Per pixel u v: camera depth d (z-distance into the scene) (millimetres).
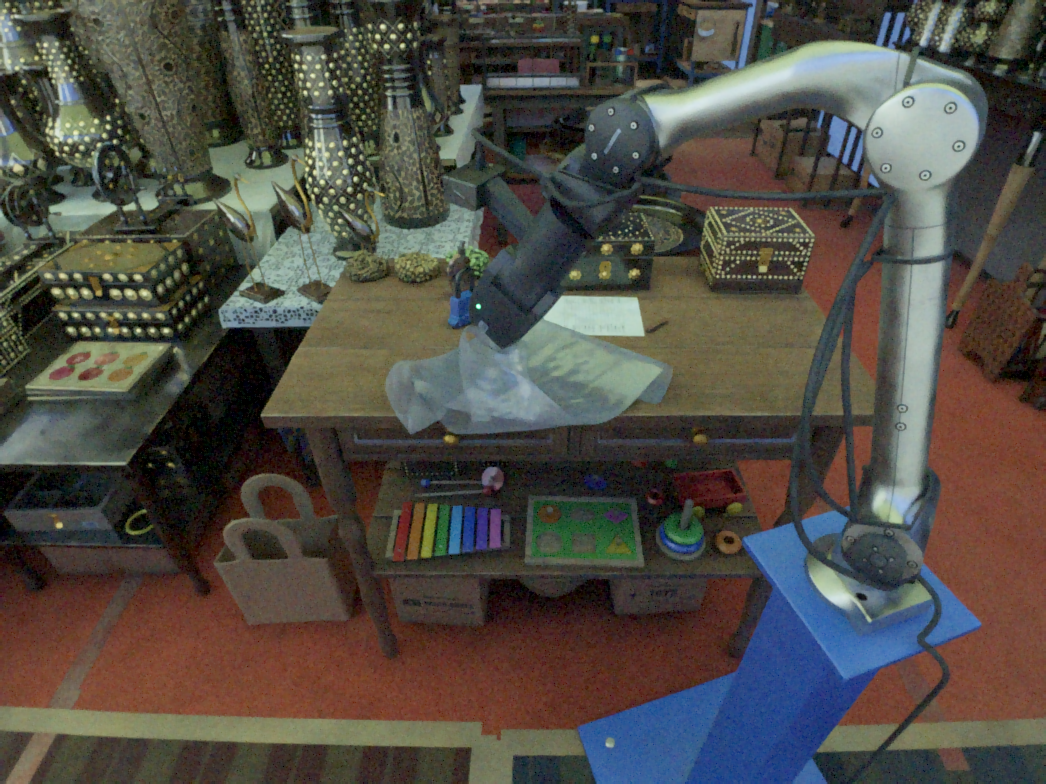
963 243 2750
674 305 1022
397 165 1533
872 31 2825
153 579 1446
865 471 545
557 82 2657
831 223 3195
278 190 1220
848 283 385
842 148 3167
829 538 634
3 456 1021
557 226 583
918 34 2439
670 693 1217
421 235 1591
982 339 2081
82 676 1247
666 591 1310
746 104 433
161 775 1095
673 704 1186
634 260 1030
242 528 1138
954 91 342
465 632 1333
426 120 1520
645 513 1199
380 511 1211
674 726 1152
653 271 1126
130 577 1449
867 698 1198
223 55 1650
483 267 1100
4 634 1324
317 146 1294
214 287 1489
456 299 943
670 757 1107
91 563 1429
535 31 3981
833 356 895
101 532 1317
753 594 1129
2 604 1387
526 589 1420
